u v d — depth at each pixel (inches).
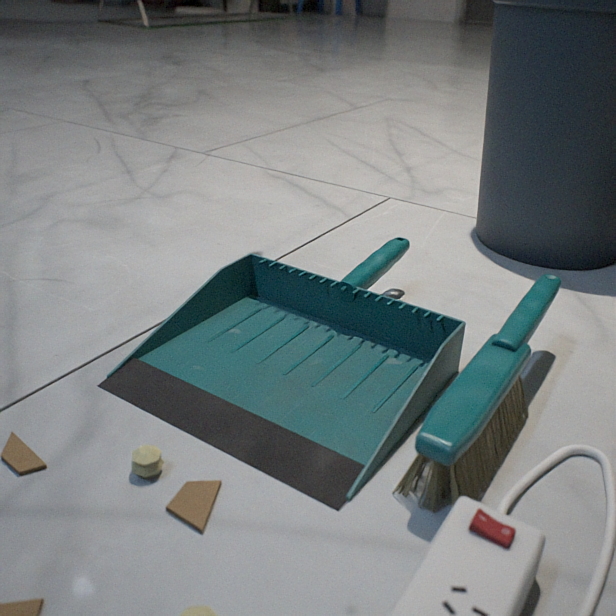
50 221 35.27
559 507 17.77
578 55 27.72
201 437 19.76
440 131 58.91
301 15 187.05
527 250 32.30
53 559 15.58
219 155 48.59
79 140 50.91
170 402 21.08
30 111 59.55
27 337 24.55
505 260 32.98
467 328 26.52
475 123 62.68
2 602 14.49
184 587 15.04
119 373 22.39
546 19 27.92
